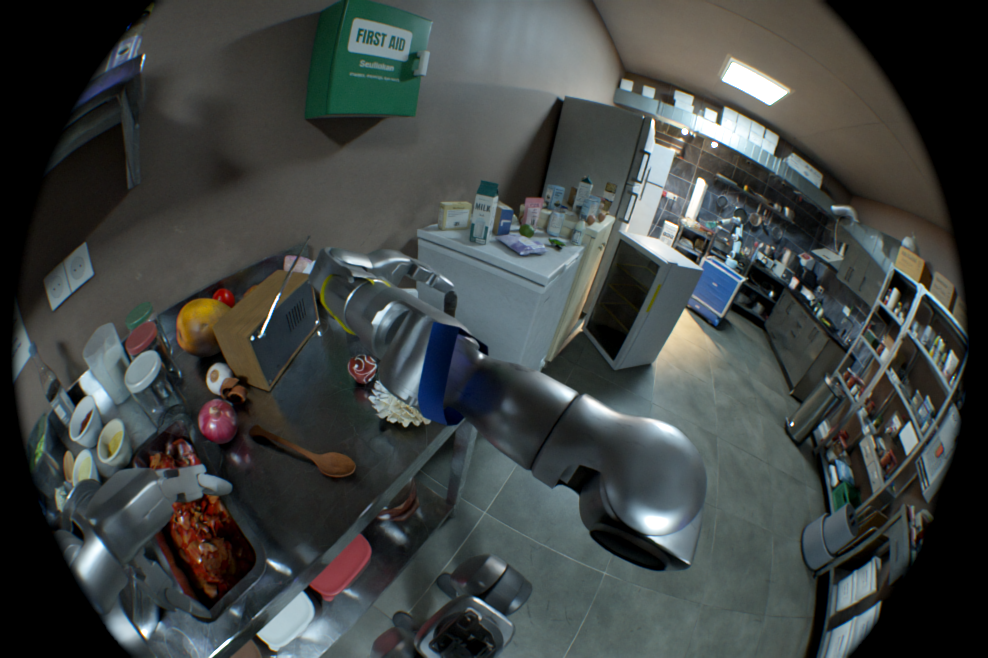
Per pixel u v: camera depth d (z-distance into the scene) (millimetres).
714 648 527
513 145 1525
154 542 124
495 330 1173
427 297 1283
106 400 233
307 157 630
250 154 477
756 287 3212
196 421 322
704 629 635
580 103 1615
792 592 599
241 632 129
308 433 380
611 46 1922
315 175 687
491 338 1204
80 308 166
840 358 1602
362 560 615
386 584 680
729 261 2927
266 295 423
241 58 277
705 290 2918
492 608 315
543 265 1027
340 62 428
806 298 2478
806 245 2695
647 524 120
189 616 98
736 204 3218
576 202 1501
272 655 324
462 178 1305
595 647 666
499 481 1255
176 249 409
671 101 2643
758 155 2145
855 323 1535
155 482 91
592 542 1056
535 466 174
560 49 1314
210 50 188
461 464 754
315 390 443
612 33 1706
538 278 967
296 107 505
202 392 367
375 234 1027
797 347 2255
